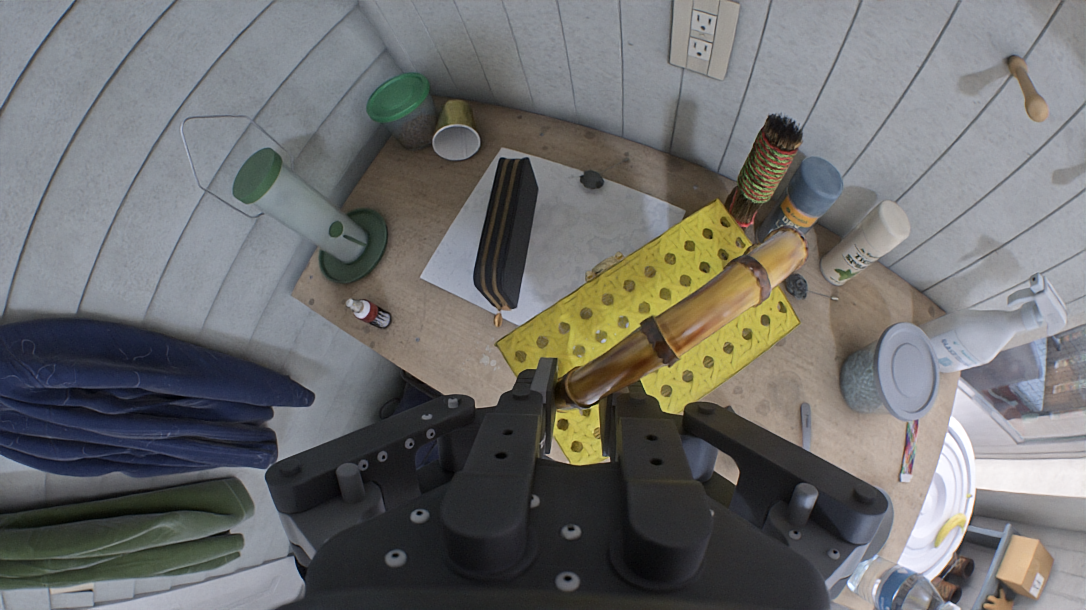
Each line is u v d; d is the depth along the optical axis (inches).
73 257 11.69
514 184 18.17
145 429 15.83
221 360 21.45
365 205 25.94
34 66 5.14
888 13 4.93
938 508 20.00
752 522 2.76
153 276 16.78
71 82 7.36
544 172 22.45
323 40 18.46
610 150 21.74
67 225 10.76
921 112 7.03
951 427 20.76
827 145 12.48
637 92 17.43
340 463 2.98
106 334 14.14
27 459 9.63
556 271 21.00
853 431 14.91
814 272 17.05
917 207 10.77
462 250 22.81
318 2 16.11
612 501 2.48
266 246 23.73
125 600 19.38
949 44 3.76
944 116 6.17
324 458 3.05
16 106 5.36
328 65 19.90
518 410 3.91
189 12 10.48
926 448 12.92
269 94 17.61
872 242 11.99
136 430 15.25
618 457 3.13
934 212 10.02
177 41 11.03
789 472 2.41
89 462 13.70
